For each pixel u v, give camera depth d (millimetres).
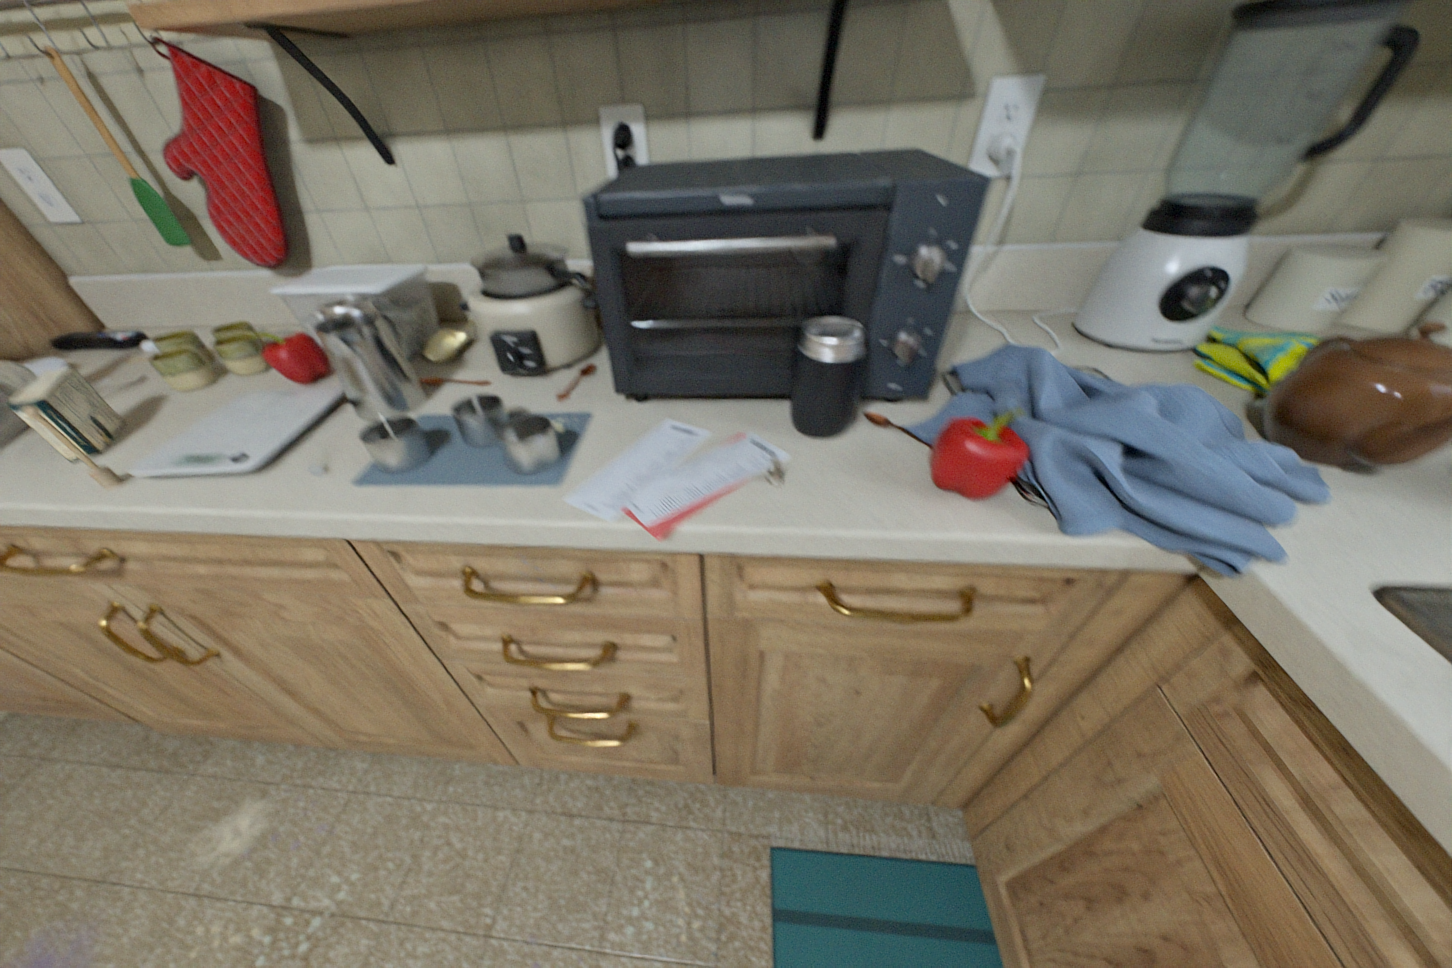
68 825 1162
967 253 505
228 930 993
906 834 1053
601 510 511
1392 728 315
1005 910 810
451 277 931
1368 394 447
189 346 804
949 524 467
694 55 691
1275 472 437
